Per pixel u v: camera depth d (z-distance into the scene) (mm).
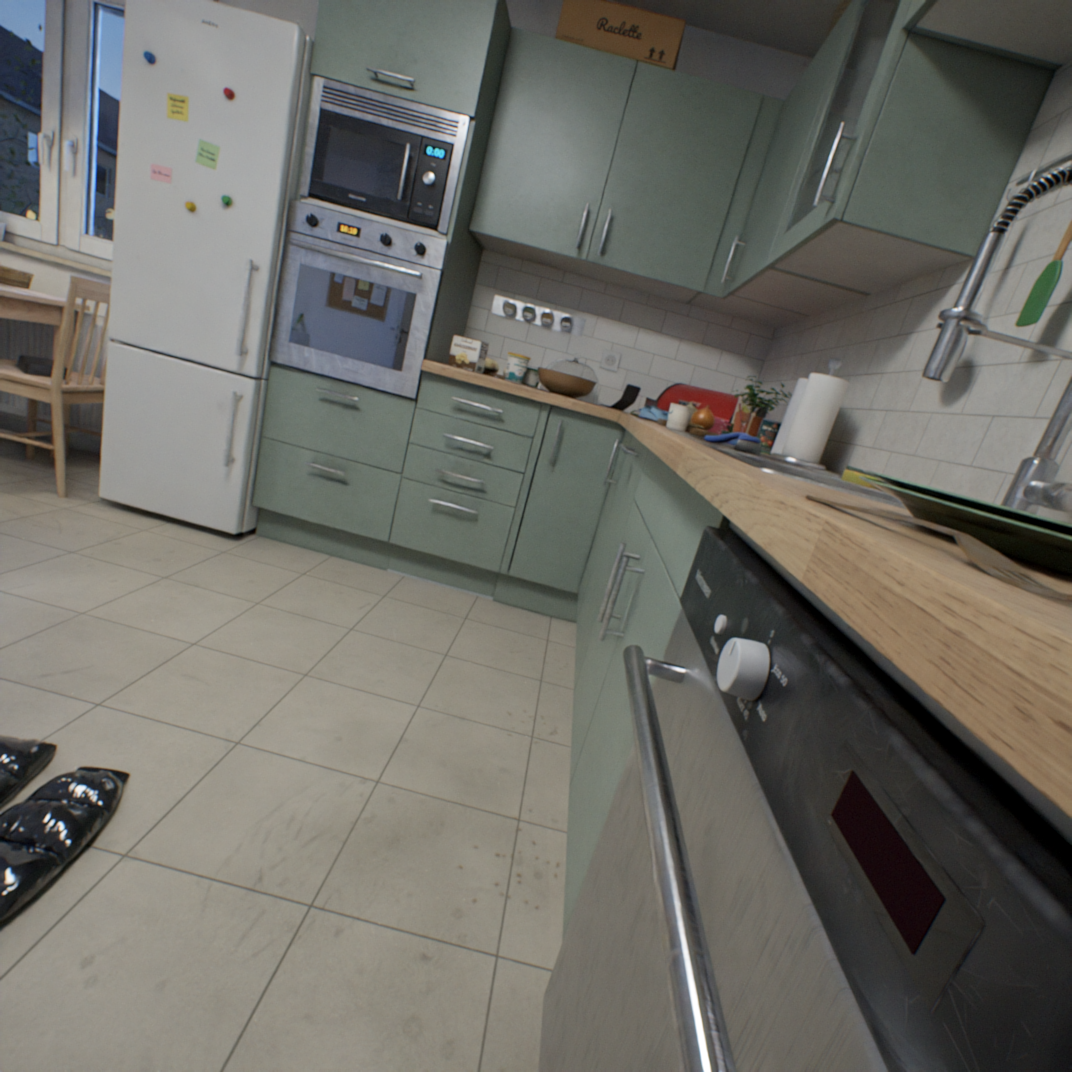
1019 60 1171
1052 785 146
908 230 1260
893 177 1237
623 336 2681
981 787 215
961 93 1192
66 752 1142
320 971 876
